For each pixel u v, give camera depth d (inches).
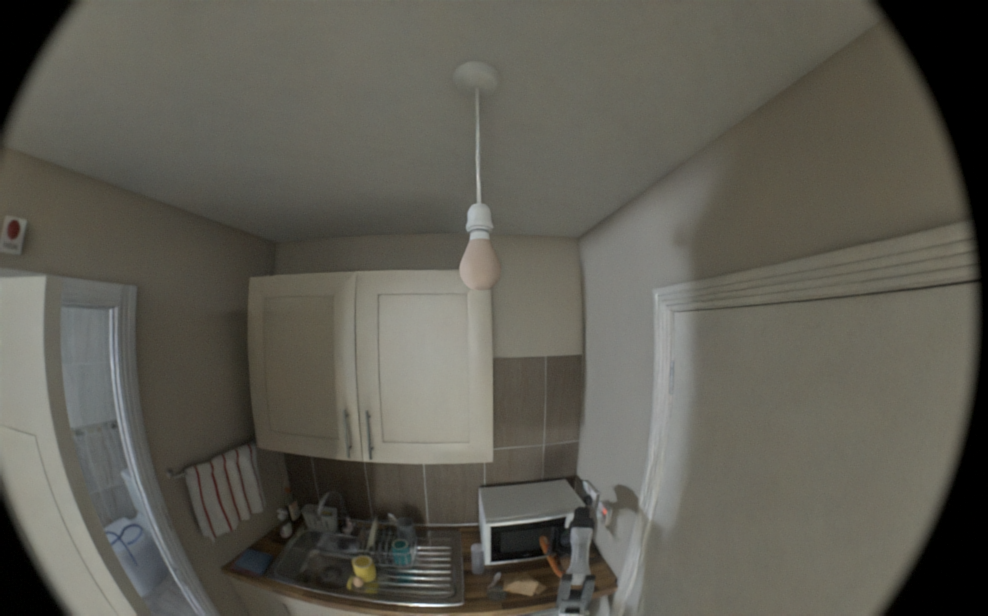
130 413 18.48
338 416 38.52
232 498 31.53
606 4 9.31
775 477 12.79
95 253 14.28
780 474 12.38
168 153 16.10
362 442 38.58
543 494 46.54
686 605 16.35
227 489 30.74
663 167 26.44
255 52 10.49
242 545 31.40
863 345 7.07
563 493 46.14
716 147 19.22
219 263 36.75
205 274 33.91
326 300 39.50
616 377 41.63
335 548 42.95
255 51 10.41
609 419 42.85
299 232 46.96
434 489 51.11
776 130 11.94
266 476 42.93
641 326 35.43
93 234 13.57
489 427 40.07
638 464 33.34
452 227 50.38
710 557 16.56
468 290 40.80
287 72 13.26
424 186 34.30
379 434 38.85
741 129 15.56
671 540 23.15
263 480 41.87
